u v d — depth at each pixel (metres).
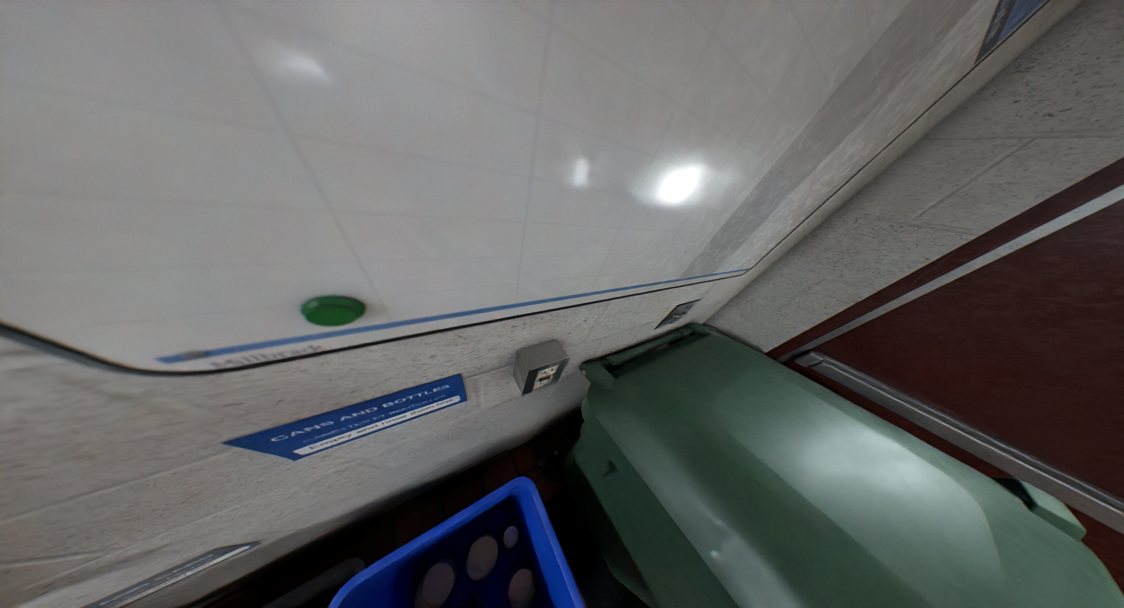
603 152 0.147
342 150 0.093
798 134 0.235
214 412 0.164
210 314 0.114
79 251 0.081
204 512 0.255
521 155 0.126
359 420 0.261
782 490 0.298
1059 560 0.281
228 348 0.130
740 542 0.262
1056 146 0.364
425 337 0.210
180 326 0.111
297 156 0.088
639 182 0.182
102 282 0.089
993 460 0.541
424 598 0.676
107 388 0.122
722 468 0.316
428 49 0.084
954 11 0.205
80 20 0.056
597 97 0.122
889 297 0.571
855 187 0.495
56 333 0.094
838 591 0.226
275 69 0.073
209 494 0.235
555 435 1.176
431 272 0.154
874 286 0.545
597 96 0.122
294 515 0.393
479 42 0.088
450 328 0.206
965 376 0.578
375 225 0.118
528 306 0.239
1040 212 0.413
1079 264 0.451
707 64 0.136
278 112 0.079
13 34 0.054
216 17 0.063
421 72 0.087
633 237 0.234
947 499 0.322
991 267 0.522
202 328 0.116
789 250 0.658
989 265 0.524
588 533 0.863
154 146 0.073
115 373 0.119
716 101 0.159
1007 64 0.375
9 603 0.216
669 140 0.165
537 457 1.046
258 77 0.072
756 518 0.271
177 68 0.066
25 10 0.053
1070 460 0.497
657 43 0.116
